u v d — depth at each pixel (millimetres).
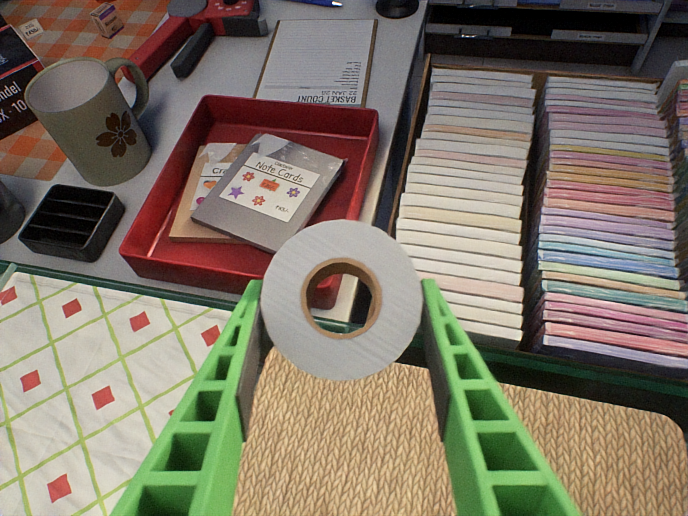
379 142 650
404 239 529
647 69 1890
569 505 95
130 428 450
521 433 110
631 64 1898
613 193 533
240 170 611
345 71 725
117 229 615
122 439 445
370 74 723
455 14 1963
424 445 416
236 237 565
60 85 621
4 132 719
